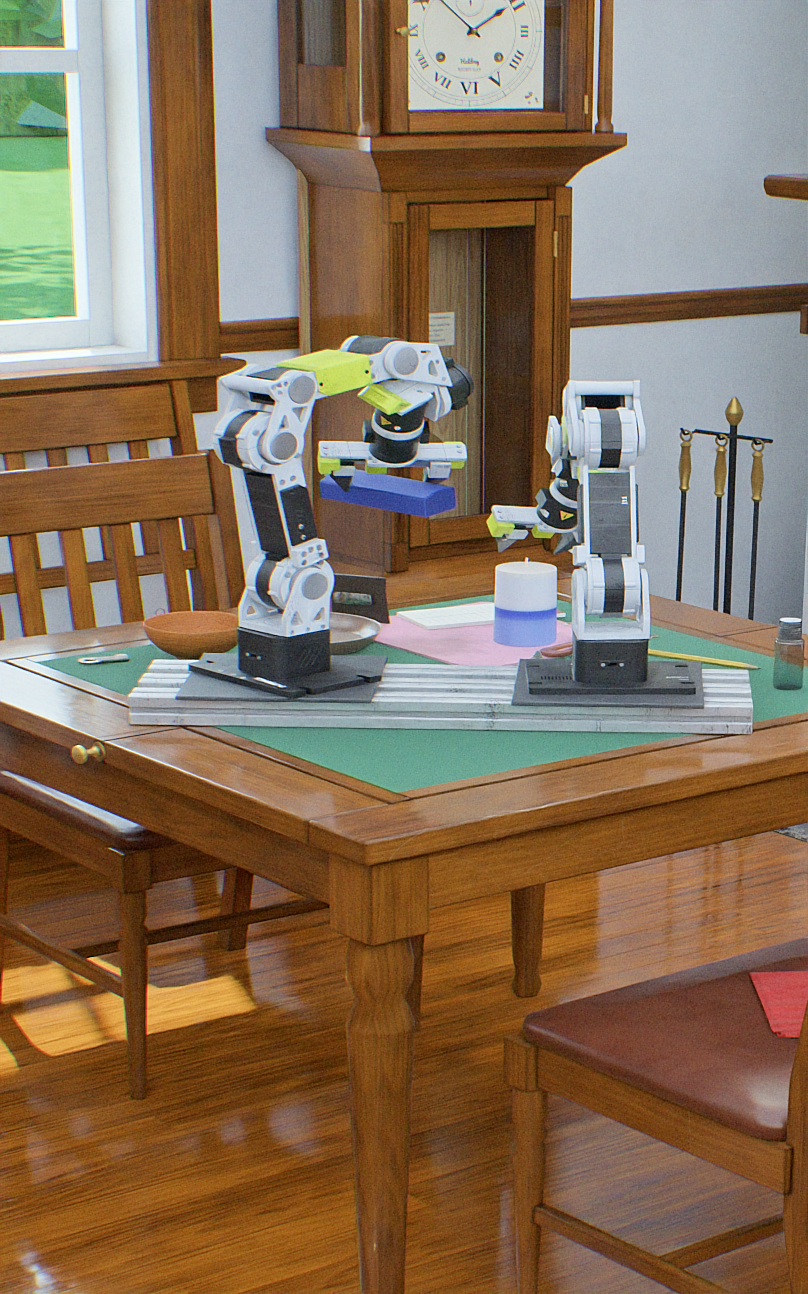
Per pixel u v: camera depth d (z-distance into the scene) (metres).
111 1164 3.584
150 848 3.680
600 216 5.333
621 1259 3.037
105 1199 3.484
